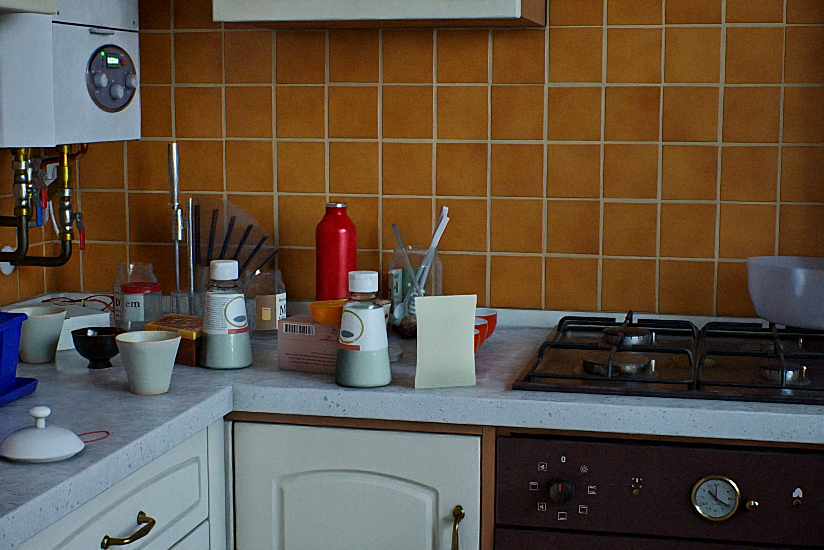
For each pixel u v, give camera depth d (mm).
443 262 2399
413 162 2388
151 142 2498
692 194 2284
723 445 1792
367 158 2407
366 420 1865
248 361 2006
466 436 1836
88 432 1610
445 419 1817
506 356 2098
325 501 1894
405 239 2410
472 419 1809
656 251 2311
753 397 1779
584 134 2313
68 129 2087
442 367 1864
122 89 2234
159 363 1804
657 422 1752
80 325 2157
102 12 2188
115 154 2518
